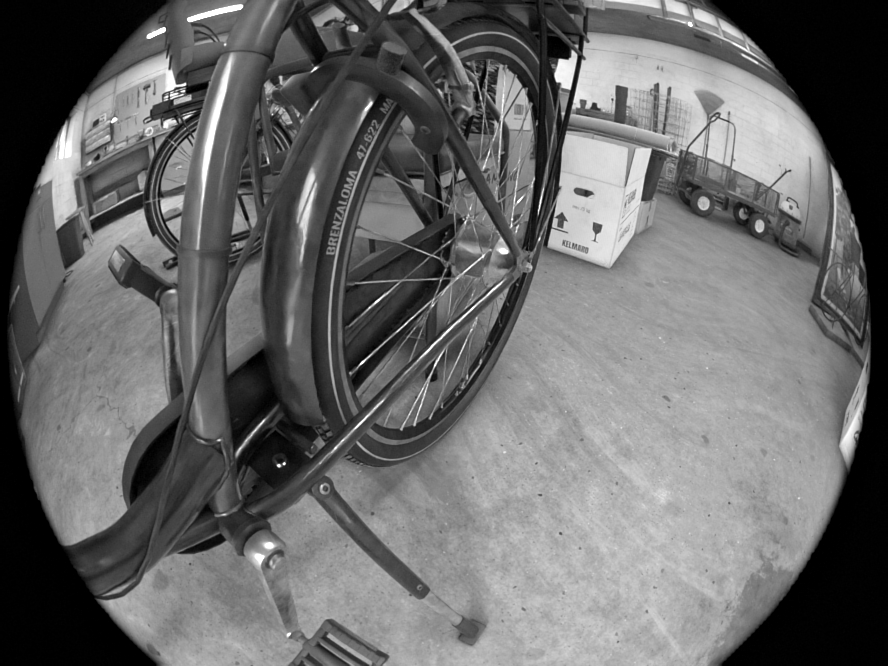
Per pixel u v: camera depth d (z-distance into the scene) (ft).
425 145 0.848
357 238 5.091
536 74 1.449
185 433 0.676
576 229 4.464
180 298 0.559
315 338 0.887
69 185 6.069
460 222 1.804
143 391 2.450
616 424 2.342
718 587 1.180
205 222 0.515
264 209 0.573
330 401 1.028
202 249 0.532
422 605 1.402
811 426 1.971
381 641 1.224
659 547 1.534
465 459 2.157
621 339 3.169
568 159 4.011
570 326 3.329
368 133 0.744
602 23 9.995
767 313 3.748
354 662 0.830
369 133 0.746
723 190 7.294
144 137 8.353
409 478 2.039
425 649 1.199
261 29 0.390
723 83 8.456
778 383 2.544
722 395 2.496
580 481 1.986
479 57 1.047
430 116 0.717
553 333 3.233
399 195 2.137
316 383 0.965
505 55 1.162
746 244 6.624
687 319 3.498
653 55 10.420
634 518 1.726
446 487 1.992
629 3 5.387
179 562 1.355
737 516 1.547
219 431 0.692
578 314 3.504
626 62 11.731
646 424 2.320
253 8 0.355
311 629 1.231
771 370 2.721
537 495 1.929
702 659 0.760
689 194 8.360
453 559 1.620
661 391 2.589
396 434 1.670
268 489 1.181
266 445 1.063
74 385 2.356
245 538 0.742
